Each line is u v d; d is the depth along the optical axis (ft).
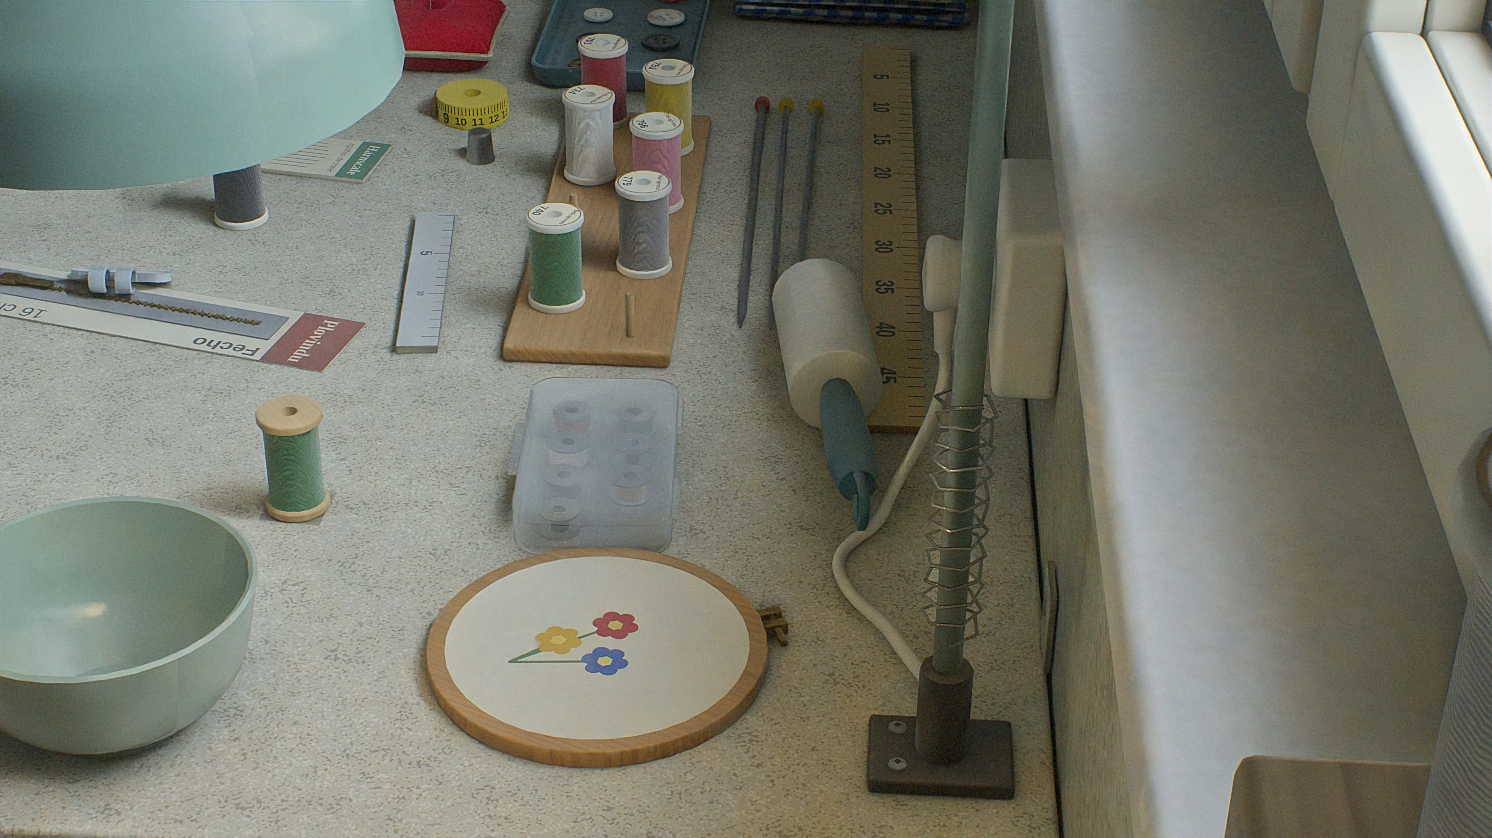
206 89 1.836
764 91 5.187
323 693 3.367
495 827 3.132
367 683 3.388
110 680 3.031
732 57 5.345
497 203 4.701
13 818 3.132
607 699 3.319
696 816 3.156
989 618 3.544
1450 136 2.121
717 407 4.050
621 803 3.176
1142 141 2.884
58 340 4.211
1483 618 0.591
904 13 5.513
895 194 4.723
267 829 3.121
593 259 4.434
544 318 4.239
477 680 3.351
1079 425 3.190
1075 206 2.742
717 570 3.640
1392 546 2.149
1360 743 1.909
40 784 3.191
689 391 4.094
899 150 4.899
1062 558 3.348
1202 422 2.328
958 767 3.209
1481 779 0.600
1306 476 2.247
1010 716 3.347
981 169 2.767
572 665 3.384
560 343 4.163
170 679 3.082
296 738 3.282
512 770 3.231
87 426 3.967
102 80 1.807
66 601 3.392
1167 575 2.105
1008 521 3.766
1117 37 3.163
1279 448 2.289
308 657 3.438
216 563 3.354
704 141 4.888
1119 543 2.158
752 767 3.244
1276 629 2.039
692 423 4.004
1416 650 2.016
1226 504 2.204
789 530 3.735
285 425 3.647
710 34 5.458
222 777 3.209
